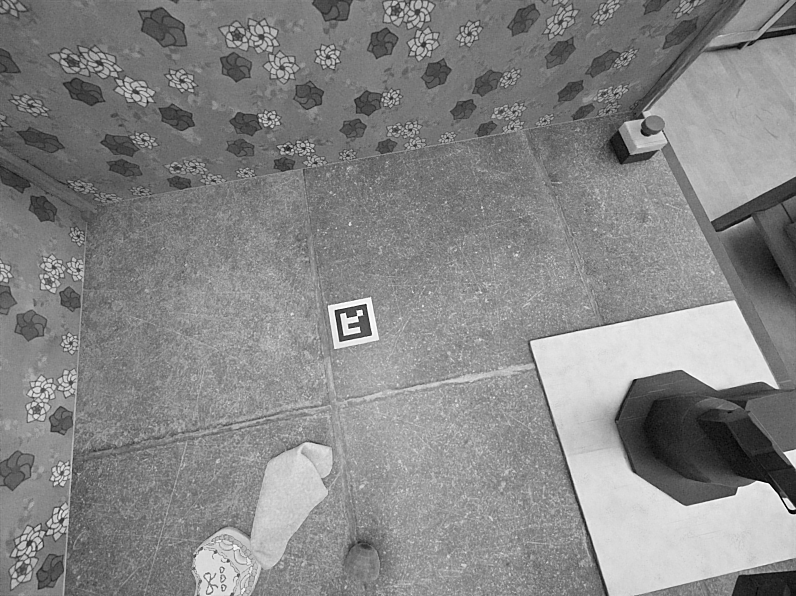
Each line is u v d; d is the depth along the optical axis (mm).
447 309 651
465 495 562
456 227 699
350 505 561
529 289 660
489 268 673
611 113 768
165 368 628
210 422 600
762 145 1771
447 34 516
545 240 688
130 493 571
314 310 655
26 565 490
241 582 524
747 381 597
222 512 561
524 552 539
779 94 1861
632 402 582
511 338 634
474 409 600
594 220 699
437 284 665
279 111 590
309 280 672
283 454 563
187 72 495
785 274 1377
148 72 484
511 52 568
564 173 731
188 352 636
